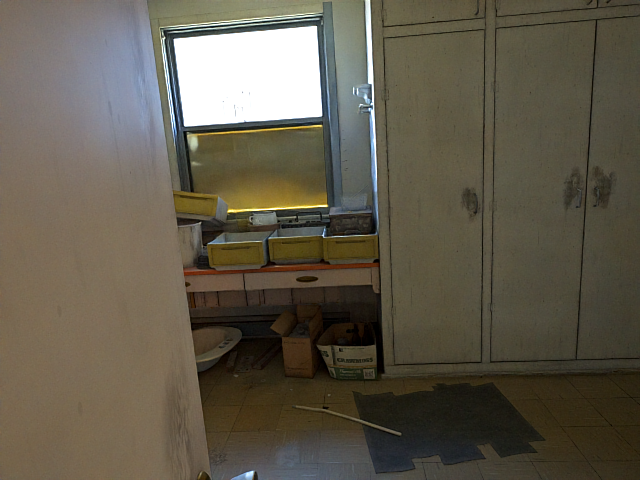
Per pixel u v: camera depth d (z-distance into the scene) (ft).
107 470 0.978
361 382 8.225
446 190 7.546
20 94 0.767
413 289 7.961
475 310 7.963
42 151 0.820
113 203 1.114
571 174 7.348
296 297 10.225
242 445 6.637
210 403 7.853
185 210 8.801
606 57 6.936
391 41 7.105
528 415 6.901
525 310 7.898
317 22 9.202
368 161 9.523
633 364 7.972
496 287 7.846
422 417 7.017
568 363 8.054
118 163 1.163
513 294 7.851
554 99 7.119
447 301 7.964
